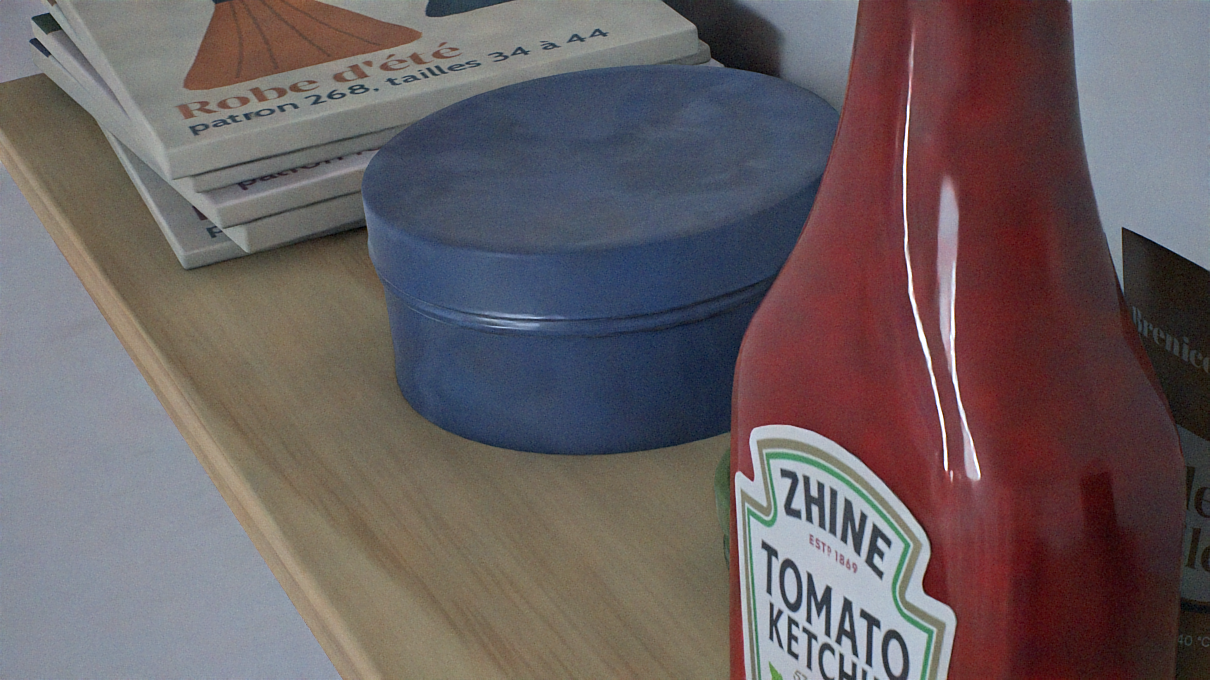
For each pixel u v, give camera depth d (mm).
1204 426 427
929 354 395
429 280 634
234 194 751
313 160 764
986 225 391
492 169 665
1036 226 391
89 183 838
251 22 839
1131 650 403
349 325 720
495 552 601
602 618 570
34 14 1017
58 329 1069
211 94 782
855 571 417
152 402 1098
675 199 634
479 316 627
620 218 628
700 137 668
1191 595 438
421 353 653
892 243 399
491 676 555
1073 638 396
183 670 1152
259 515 634
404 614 581
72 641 1125
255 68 798
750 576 448
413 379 663
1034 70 387
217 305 742
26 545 1099
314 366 699
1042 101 389
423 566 599
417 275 636
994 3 384
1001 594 392
